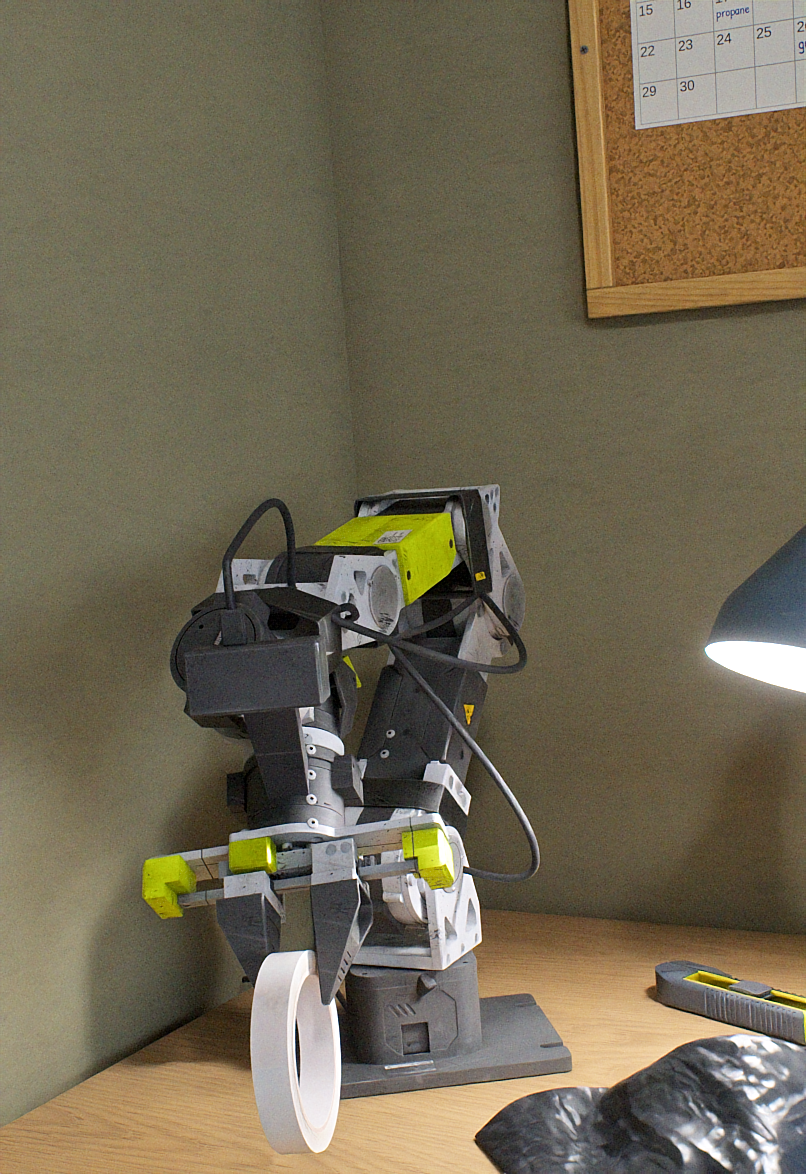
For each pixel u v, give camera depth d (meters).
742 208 1.292
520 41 1.371
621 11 1.319
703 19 1.288
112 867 1.206
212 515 1.313
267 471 1.377
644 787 1.398
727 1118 0.914
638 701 1.391
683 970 1.201
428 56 1.411
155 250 1.258
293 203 1.415
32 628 1.140
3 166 1.122
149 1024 1.239
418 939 1.139
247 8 1.362
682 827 1.386
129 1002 1.220
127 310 1.229
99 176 1.205
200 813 1.295
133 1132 1.052
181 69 1.288
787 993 1.145
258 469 1.366
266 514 1.375
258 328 1.369
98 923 1.193
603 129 1.332
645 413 1.358
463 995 1.107
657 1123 0.930
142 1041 1.232
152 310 1.254
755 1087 0.924
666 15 1.302
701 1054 0.945
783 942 1.320
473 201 1.408
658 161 1.319
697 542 1.351
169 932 1.260
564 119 1.361
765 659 1.026
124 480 1.224
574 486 1.395
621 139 1.331
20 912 1.126
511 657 1.442
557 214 1.374
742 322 1.312
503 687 1.449
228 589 0.873
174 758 1.268
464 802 1.136
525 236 1.389
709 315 1.324
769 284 1.282
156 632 1.252
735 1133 0.907
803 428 1.299
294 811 0.954
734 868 1.369
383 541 1.082
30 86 1.146
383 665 1.503
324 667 0.879
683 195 1.313
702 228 1.309
